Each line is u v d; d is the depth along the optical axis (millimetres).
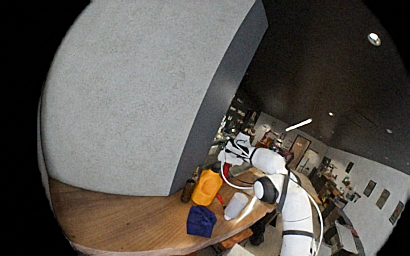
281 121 7787
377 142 1233
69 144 275
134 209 504
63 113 218
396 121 482
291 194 361
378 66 341
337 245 1522
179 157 674
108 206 409
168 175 680
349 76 714
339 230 888
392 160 1046
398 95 289
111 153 440
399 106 336
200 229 594
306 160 7144
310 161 7033
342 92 1017
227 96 801
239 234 891
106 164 437
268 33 850
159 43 381
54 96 146
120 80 359
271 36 874
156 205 616
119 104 395
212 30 466
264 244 1513
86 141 341
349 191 2857
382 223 699
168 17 340
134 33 302
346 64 621
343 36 410
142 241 368
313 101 1832
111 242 257
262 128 8305
